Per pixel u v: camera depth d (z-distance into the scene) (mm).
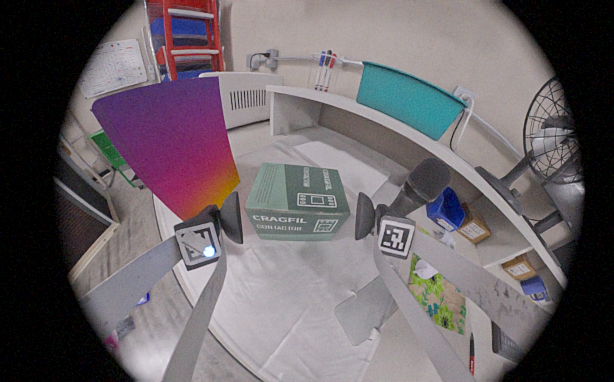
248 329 92
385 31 234
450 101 149
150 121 52
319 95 250
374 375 64
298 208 127
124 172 727
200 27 352
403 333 106
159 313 266
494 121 187
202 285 108
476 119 222
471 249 243
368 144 565
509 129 157
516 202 106
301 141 450
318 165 327
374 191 299
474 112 225
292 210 124
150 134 56
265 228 149
